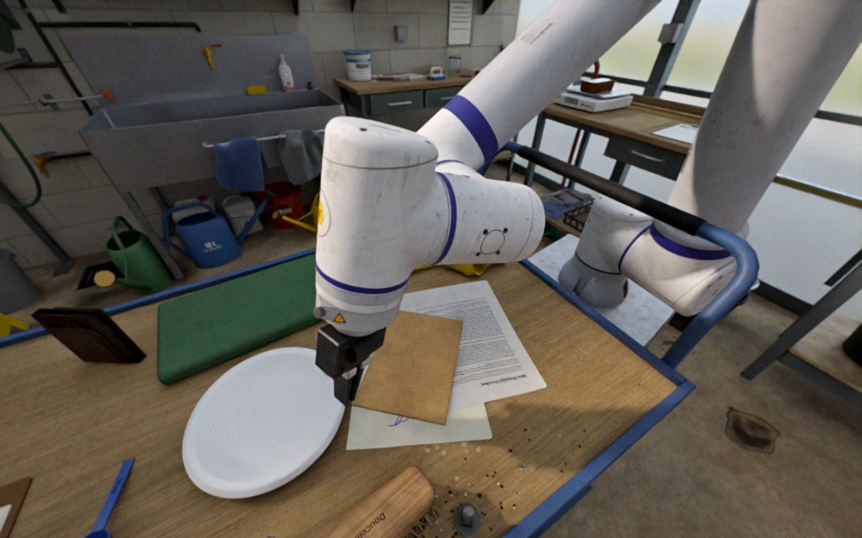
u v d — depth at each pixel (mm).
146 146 1488
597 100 1720
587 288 902
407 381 520
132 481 410
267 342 572
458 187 311
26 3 1452
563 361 561
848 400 1187
